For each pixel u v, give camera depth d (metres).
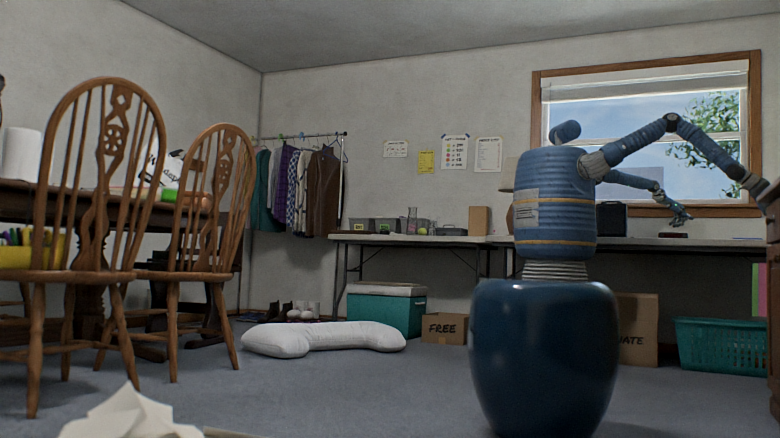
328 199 5.040
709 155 3.008
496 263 4.616
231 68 5.313
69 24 3.871
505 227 4.613
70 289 2.348
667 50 4.247
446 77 4.929
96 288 2.864
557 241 3.170
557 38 4.570
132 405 1.550
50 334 2.718
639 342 3.476
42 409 1.958
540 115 4.579
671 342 4.069
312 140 5.416
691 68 4.129
